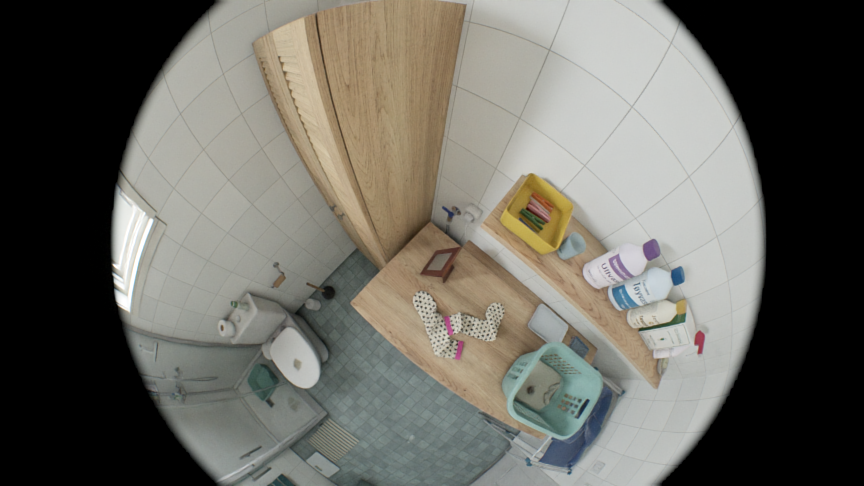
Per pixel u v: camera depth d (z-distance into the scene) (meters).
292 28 0.117
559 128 0.366
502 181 0.623
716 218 0.122
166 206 0.221
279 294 1.222
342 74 0.225
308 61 0.170
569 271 0.436
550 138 0.402
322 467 0.872
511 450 1.174
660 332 0.298
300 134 0.463
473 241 1.042
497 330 0.845
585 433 0.576
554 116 0.353
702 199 0.151
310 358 1.066
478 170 0.660
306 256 1.294
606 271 0.358
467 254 1.019
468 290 0.948
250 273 0.861
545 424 0.565
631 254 0.289
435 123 0.546
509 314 0.919
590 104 0.270
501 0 0.186
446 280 0.956
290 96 0.304
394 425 1.276
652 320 0.303
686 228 0.222
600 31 0.128
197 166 0.314
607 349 0.794
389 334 0.830
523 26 0.221
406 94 0.371
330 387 1.342
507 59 0.311
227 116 0.331
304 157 0.674
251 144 0.506
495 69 0.350
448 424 1.327
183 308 0.395
